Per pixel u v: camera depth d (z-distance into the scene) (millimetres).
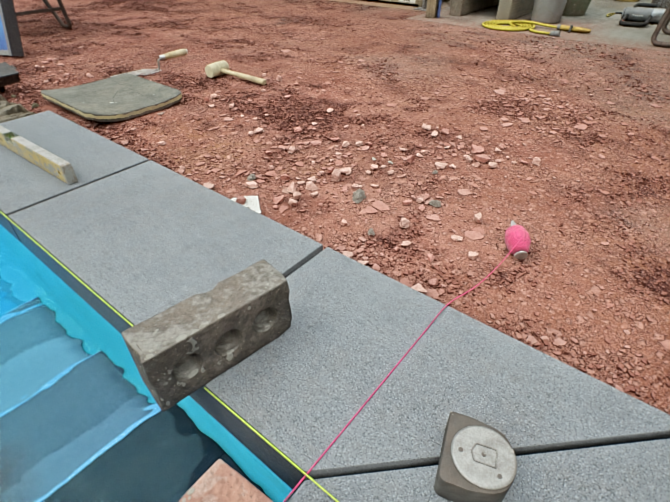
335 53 2511
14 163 1113
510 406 551
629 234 1045
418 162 1365
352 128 1593
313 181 1252
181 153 1418
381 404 553
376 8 3814
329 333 649
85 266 777
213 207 938
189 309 550
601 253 988
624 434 520
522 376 587
